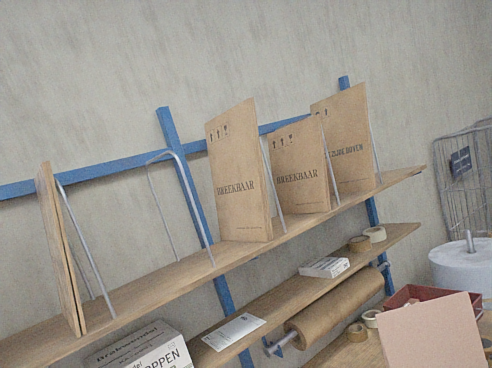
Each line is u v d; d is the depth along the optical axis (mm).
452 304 1099
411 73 2233
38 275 1025
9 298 987
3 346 882
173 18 1276
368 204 1933
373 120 2002
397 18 2130
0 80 979
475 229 2795
